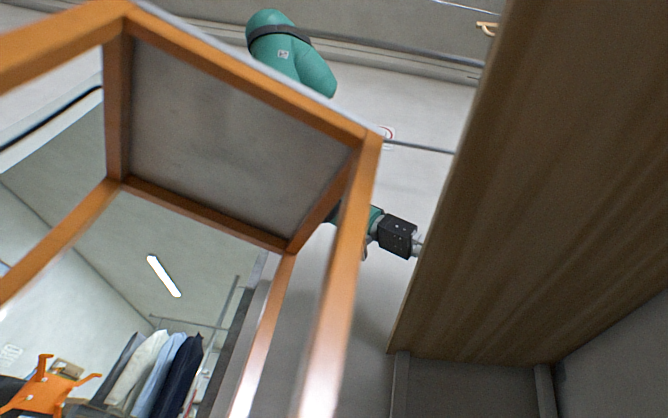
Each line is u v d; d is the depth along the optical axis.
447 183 0.527
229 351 1.008
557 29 0.347
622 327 0.821
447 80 2.351
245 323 1.077
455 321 0.863
